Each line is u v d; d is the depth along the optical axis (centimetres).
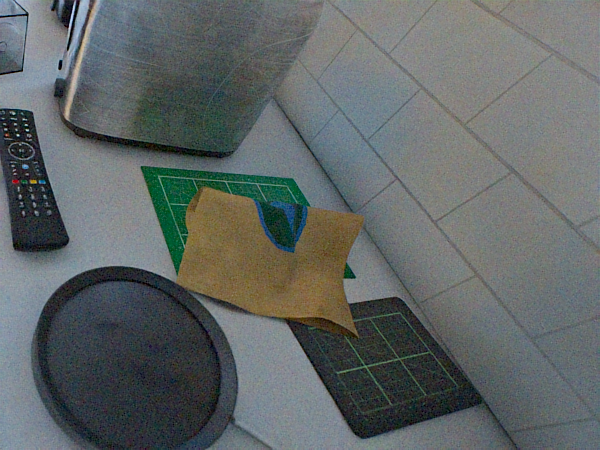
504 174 36.9
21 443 27.6
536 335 34.6
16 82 53.4
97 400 28.9
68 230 40.0
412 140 44.8
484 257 38.3
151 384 30.4
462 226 40.1
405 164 45.5
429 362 39.3
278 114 63.4
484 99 38.4
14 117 45.1
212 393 31.1
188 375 31.5
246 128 48.5
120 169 47.2
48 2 69.9
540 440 34.3
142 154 49.9
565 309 32.9
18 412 28.8
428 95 43.3
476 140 39.0
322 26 56.9
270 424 32.3
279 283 40.7
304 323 38.7
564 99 33.2
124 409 28.9
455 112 40.8
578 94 32.4
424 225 43.5
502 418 36.8
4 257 36.4
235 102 44.5
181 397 30.3
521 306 35.6
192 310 35.3
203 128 47.3
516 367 35.9
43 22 65.1
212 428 29.1
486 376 38.0
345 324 38.4
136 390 29.9
